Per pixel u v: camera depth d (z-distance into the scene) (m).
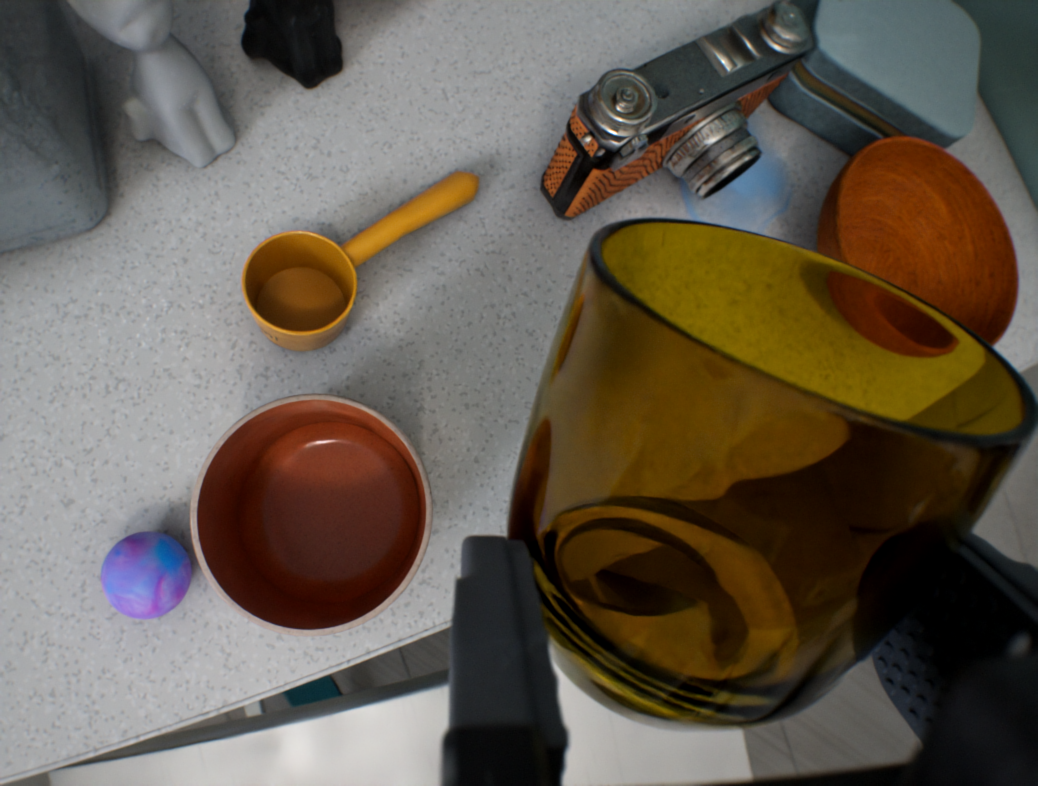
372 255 0.280
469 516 0.287
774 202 0.338
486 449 0.294
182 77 0.249
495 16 0.336
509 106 0.327
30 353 0.275
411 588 0.279
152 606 0.236
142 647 0.260
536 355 0.305
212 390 0.283
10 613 0.255
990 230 0.302
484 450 0.294
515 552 0.102
